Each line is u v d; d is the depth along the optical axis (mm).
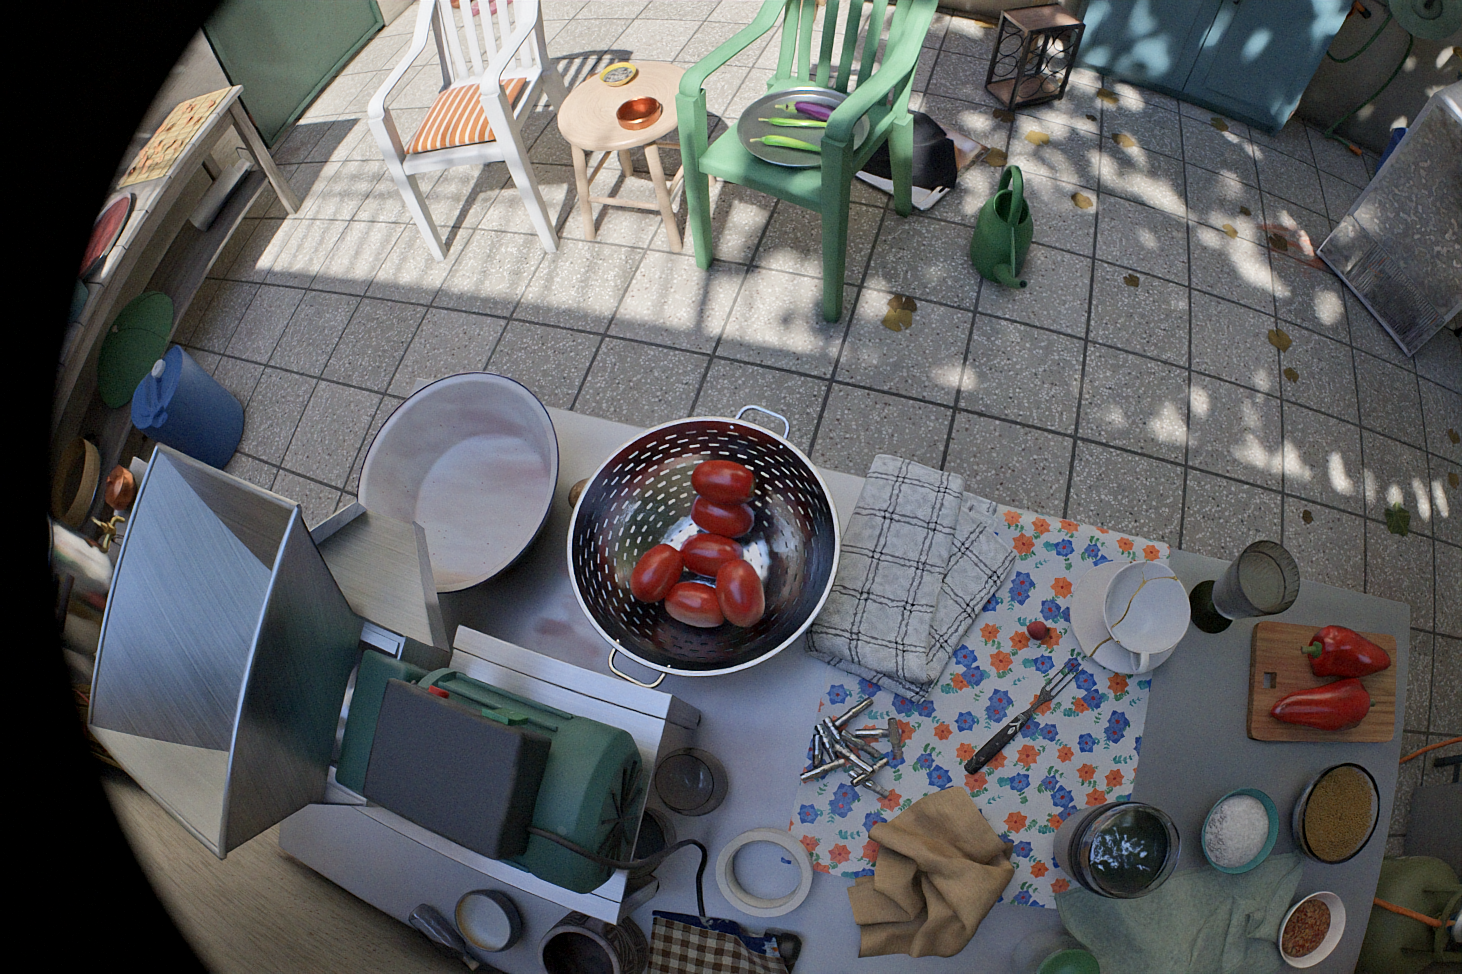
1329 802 777
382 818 572
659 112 1571
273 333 1814
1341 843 758
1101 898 761
